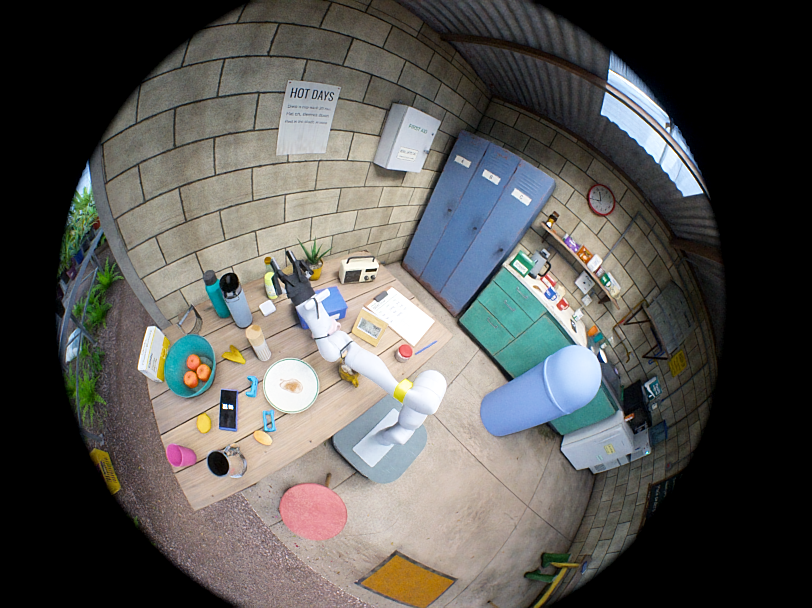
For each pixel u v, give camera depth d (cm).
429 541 77.9
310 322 56.6
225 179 65.7
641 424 71.4
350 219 151.8
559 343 134.8
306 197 110.6
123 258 37.1
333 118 78.5
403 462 94.2
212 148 48.9
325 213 130.9
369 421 105.1
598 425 115.0
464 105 114.2
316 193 113.3
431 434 136.2
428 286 231.6
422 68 70.5
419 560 65.4
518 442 145.3
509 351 175.8
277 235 115.9
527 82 62.8
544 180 104.3
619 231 93.0
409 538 78.5
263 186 84.9
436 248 203.6
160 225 50.3
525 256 142.6
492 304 173.6
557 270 154.9
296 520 49.0
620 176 70.6
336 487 94.8
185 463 27.4
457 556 68.3
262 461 45.2
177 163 39.5
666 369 66.0
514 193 126.4
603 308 126.7
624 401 100.7
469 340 209.0
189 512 36.7
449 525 88.5
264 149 69.2
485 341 193.3
